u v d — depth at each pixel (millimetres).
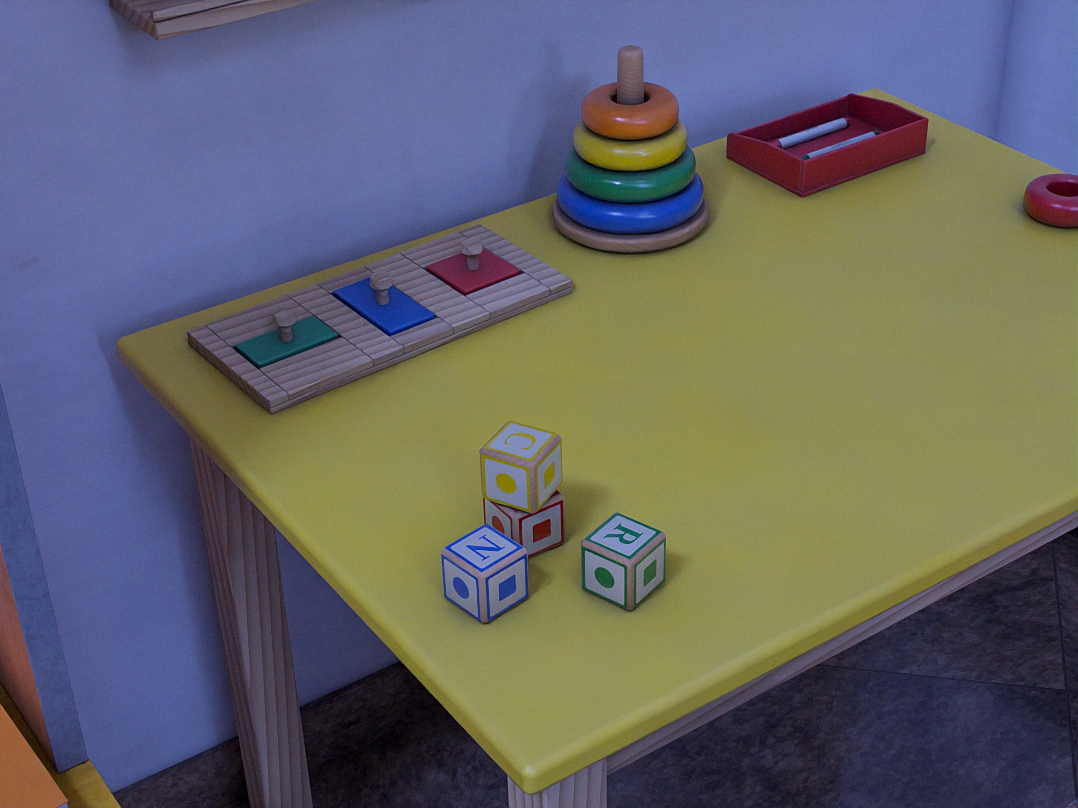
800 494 997
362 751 1534
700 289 1200
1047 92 1608
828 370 1108
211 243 1227
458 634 902
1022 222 1270
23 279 1155
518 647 893
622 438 1049
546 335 1153
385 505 999
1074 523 1089
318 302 1176
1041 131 1630
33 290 1163
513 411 1077
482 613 903
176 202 1196
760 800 1472
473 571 893
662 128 1220
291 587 1416
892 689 1582
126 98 1140
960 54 1597
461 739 1543
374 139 1267
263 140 1213
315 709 1484
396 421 1071
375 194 1289
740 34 1428
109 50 1118
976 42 1603
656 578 922
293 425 1071
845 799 1471
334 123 1241
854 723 1547
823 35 1484
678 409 1074
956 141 1389
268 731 1318
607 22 1343
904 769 1498
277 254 1263
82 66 1112
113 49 1119
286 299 1181
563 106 1355
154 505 1300
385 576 944
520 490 924
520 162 1355
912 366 1109
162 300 1224
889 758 1510
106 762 1386
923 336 1139
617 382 1102
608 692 863
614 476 1017
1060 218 1252
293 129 1223
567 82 1346
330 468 1031
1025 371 1100
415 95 1270
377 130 1265
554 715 850
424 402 1089
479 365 1124
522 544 943
